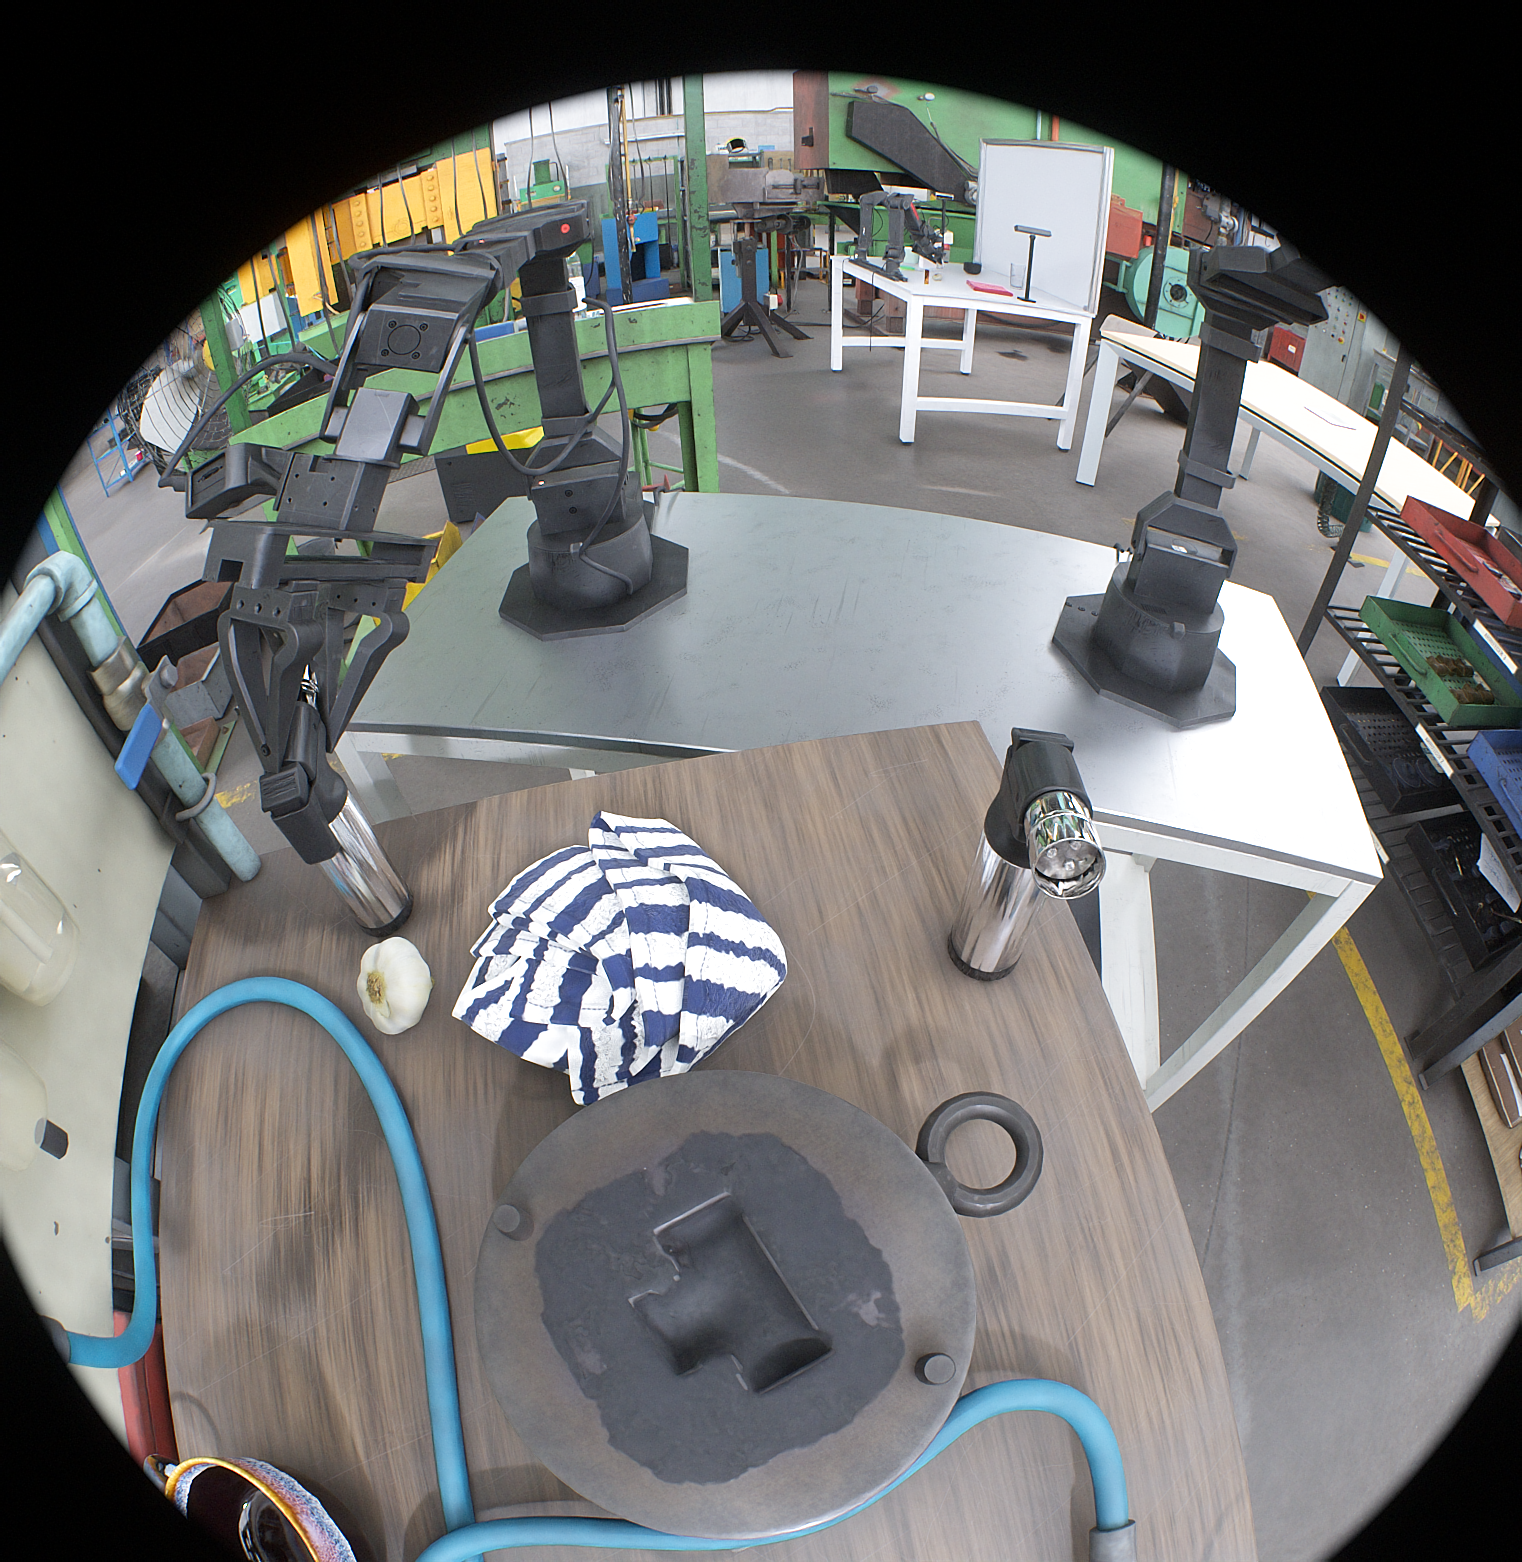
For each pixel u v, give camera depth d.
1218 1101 1.244
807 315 4.350
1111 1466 0.228
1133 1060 1.070
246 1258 0.295
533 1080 0.358
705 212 0.919
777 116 5.027
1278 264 0.263
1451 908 1.136
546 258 0.427
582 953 0.345
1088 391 3.473
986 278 2.505
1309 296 0.279
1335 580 1.239
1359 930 1.436
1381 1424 0.823
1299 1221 1.096
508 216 0.372
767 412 2.967
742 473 2.555
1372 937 1.425
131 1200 0.286
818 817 0.443
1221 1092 1.253
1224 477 0.501
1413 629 1.277
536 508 0.661
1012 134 2.374
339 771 1.742
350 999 0.381
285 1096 0.348
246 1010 0.376
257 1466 0.193
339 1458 0.243
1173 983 1.382
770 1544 0.238
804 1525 0.193
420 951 0.398
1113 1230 0.311
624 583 0.722
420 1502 0.237
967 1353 0.227
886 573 0.767
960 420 2.954
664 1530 0.192
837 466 2.587
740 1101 0.280
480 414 1.195
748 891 0.416
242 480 0.242
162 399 0.919
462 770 1.716
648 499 0.882
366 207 2.165
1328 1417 0.866
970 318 3.107
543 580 0.710
